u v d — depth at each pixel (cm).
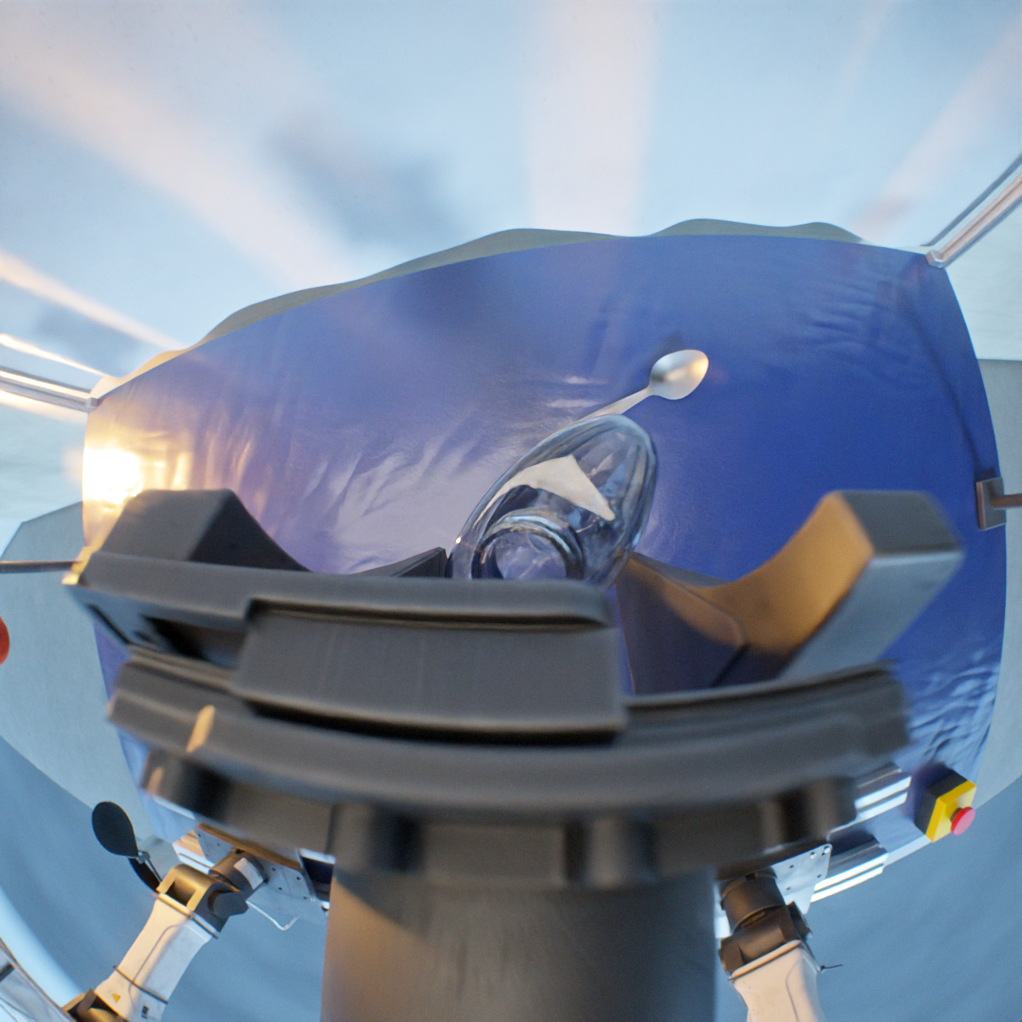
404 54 20.0
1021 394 93.6
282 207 32.7
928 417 36.6
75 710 155.4
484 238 53.8
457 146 31.3
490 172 35.6
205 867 43.6
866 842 33.6
